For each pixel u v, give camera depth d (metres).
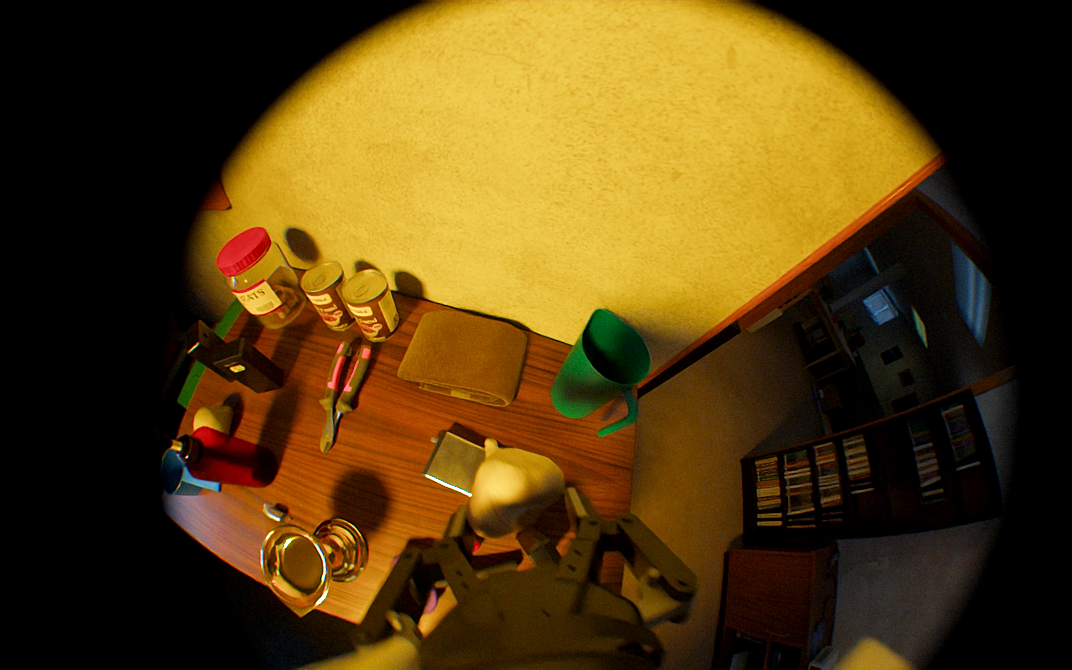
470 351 0.387
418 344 0.362
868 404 2.485
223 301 0.355
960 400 0.457
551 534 0.378
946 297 1.084
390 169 0.200
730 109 0.131
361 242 0.301
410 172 0.210
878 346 4.119
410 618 0.066
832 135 0.109
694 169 0.202
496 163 0.215
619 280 0.375
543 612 0.067
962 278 0.659
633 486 1.251
